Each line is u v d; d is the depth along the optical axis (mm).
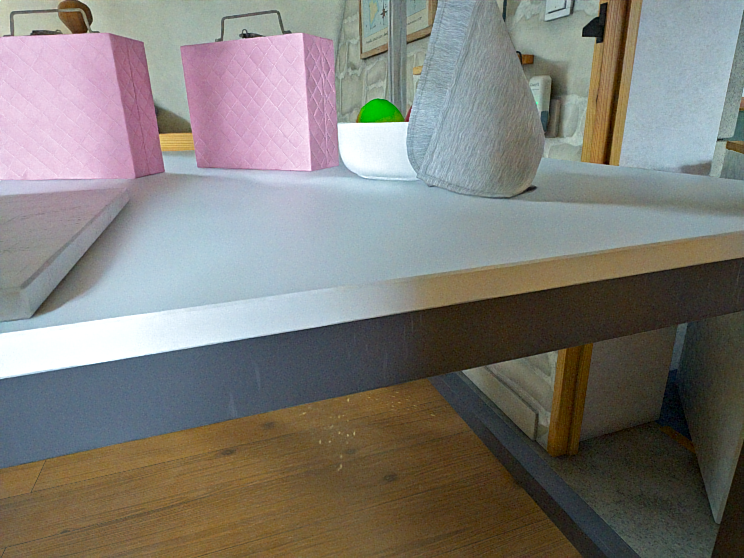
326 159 740
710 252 313
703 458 1188
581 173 618
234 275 253
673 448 1288
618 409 1336
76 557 1009
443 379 1226
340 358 256
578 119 1028
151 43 2379
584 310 305
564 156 1083
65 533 1069
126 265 275
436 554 996
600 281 302
